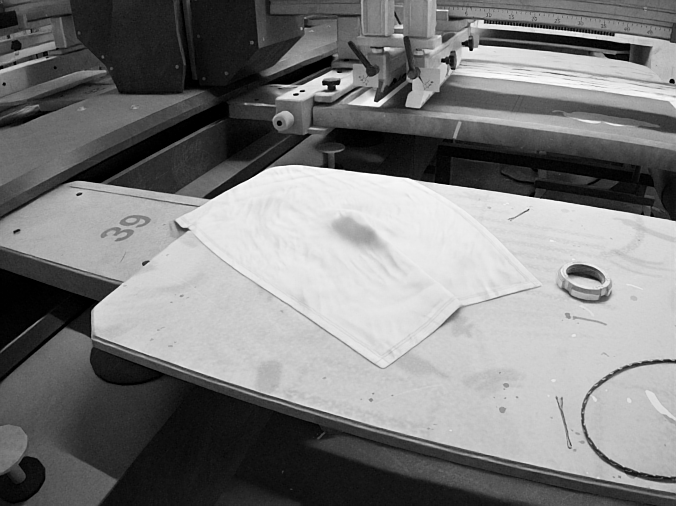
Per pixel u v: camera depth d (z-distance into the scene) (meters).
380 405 0.370
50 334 0.564
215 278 0.525
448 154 1.644
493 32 2.427
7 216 0.746
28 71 1.377
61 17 1.440
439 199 0.674
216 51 1.204
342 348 0.427
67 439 0.436
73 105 1.216
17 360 0.522
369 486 1.205
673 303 0.458
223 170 1.296
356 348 0.424
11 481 0.385
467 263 0.534
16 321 0.756
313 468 1.257
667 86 1.213
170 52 1.182
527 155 1.549
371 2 0.835
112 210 0.745
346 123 0.948
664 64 1.926
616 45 2.216
